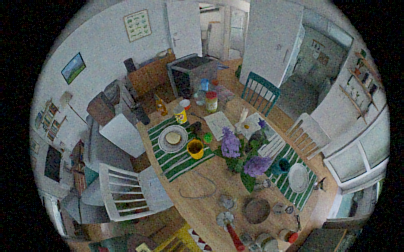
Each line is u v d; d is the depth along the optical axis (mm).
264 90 1850
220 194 470
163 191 723
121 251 264
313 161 1194
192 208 433
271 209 401
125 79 1508
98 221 488
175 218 931
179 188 487
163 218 917
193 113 743
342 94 538
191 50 2050
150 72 1639
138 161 1306
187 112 758
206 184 500
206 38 2782
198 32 1745
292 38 734
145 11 719
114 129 816
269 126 675
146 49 1467
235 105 789
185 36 1645
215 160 568
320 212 684
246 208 412
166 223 884
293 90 2271
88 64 707
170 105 808
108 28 516
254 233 339
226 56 2947
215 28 2250
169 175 521
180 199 456
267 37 1040
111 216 259
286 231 274
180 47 1798
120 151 998
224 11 1473
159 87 2275
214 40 2685
